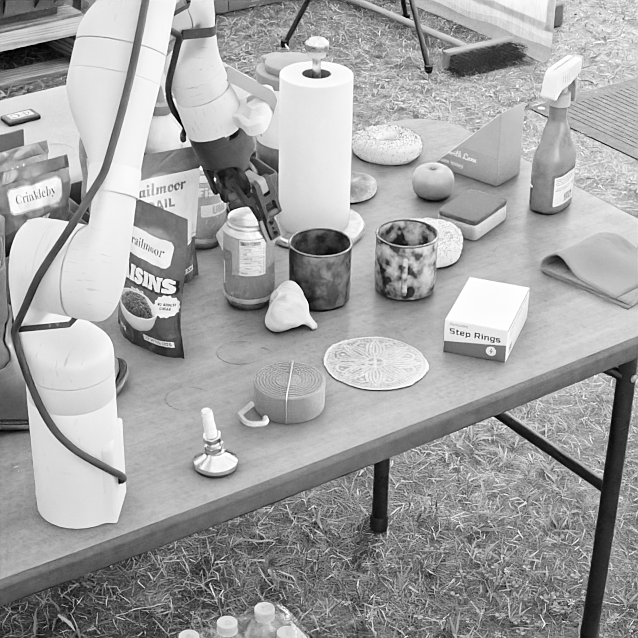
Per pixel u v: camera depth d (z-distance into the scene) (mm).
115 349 2020
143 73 1567
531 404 3307
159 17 1575
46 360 1599
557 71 2285
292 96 2183
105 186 1551
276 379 1898
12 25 4868
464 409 1919
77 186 2348
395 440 1866
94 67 1557
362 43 5171
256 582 2788
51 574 1642
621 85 4896
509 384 1964
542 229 2338
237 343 2038
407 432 1875
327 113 2186
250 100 1987
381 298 2147
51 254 1538
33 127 2741
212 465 1778
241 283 2088
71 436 1636
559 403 3312
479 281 2096
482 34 5278
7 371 1810
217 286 2168
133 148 1573
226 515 1755
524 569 2830
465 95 4793
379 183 2464
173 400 1919
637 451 3160
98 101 1554
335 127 2201
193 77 1926
